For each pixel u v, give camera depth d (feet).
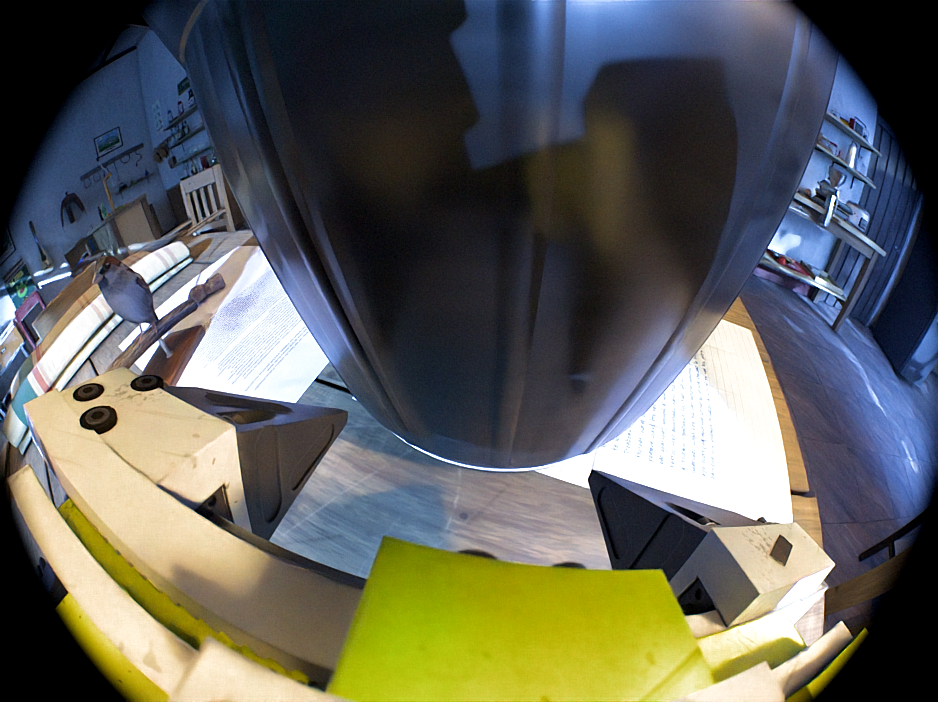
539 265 0.187
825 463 2.583
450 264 0.197
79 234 6.725
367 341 0.300
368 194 0.167
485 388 0.307
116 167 7.492
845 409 3.140
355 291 0.244
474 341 0.254
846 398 3.304
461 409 0.350
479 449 0.438
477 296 0.215
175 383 0.748
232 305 1.067
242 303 1.070
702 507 0.230
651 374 0.309
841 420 3.007
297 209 0.193
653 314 0.227
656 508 0.224
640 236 0.167
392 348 0.292
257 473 0.180
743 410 0.638
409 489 0.563
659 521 0.214
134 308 0.613
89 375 0.800
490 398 0.321
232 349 0.868
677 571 0.169
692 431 0.614
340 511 0.526
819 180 3.853
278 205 0.200
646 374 0.309
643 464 0.571
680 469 0.552
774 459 0.523
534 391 0.304
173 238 2.739
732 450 0.563
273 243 0.256
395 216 0.176
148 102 6.994
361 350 0.320
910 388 2.934
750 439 0.575
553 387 0.298
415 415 0.402
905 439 2.109
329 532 0.495
